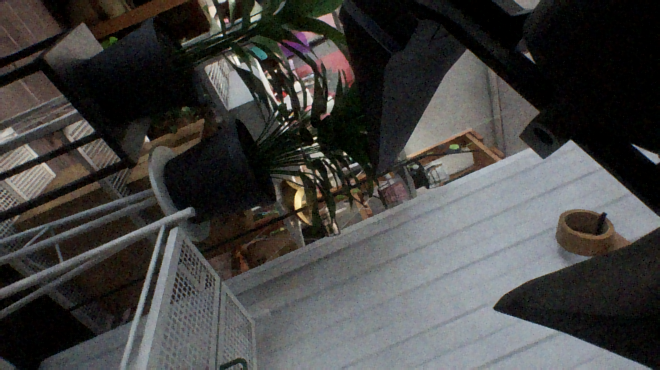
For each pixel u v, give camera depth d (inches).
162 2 81.68
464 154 170.66
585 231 32.31
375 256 39.24
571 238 29.84
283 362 33.31
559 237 31.09
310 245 44.01
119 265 46.16
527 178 41.01
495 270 33.38
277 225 61.60
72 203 41.10
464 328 30.17
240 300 41.18
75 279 45.84
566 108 3.41
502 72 4.24
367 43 4.81
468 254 35.44
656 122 3.12
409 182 45.73
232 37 27.56
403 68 5.11
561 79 3.43
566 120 3.45
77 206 41.39
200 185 28.48
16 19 65.94
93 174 26.86
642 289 4.08
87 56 26.82
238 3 119.61
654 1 2.74
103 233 43.62
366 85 5.43
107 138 25.36
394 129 6.29
